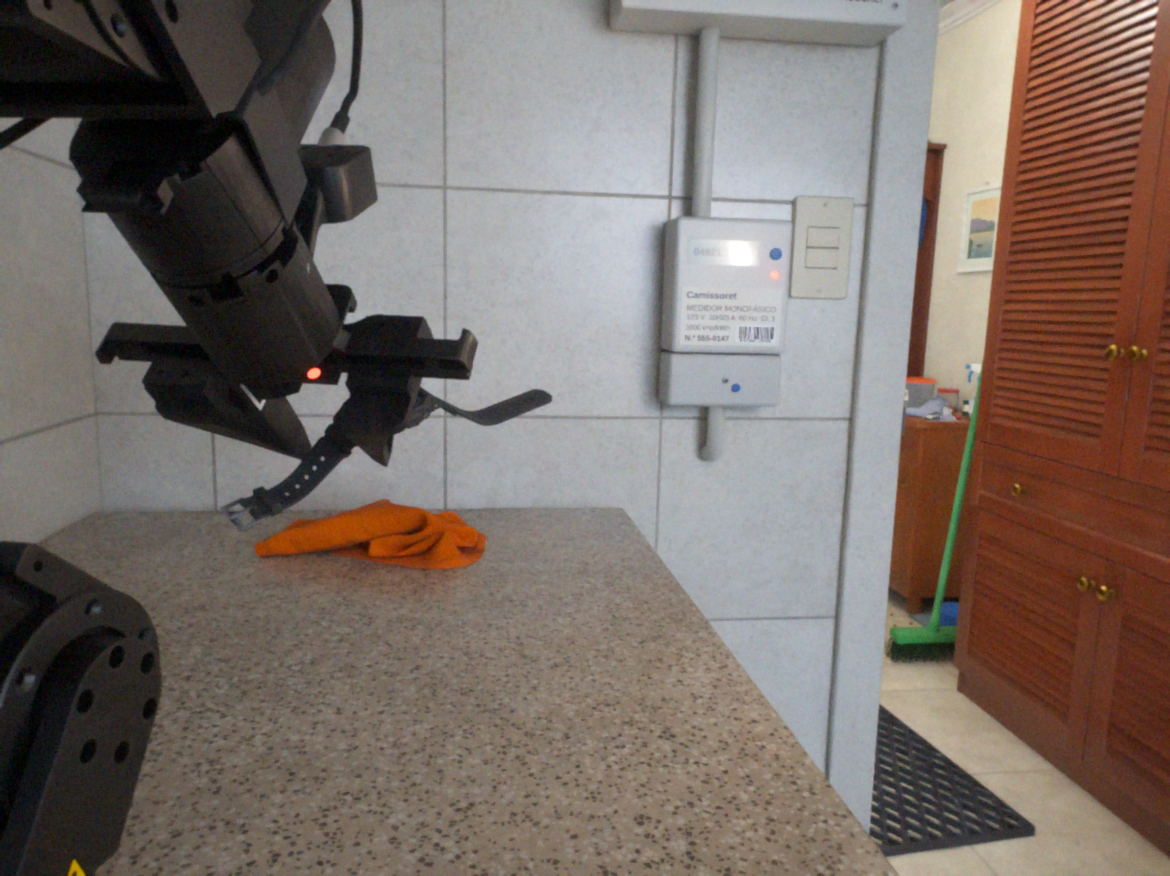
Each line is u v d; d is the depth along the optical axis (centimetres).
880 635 105.8
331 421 94.1
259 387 35.9
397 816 38.1
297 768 41.8
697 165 91.8
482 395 95.8
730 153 95.2
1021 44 226.5
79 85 26.8
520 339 95.4
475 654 55.7
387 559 75.0
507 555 77.6
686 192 95.3
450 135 91.0
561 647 57.2
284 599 65.0
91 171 27.8
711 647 57.8
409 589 67.9
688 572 102.5
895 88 95.1
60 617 21.8
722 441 97.3
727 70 93.7
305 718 46.8
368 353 36.8
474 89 90.6
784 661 106.1
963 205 341.6
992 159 323.3
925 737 228.9
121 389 90.7
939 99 359.7
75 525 84.3
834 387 101.3
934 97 363.5
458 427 96.1
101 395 90.5
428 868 34.7
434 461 96.3
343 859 35.2
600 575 72.5
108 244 88.3
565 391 97.0
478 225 92.8
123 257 88.7
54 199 81.7
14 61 24.0
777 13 86.1
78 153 28.4
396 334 38.1
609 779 41.5
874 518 103.1
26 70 24.4
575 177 93.4
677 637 59.4
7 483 73.5
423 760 42.8
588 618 62.5
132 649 23.2
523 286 94.5
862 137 96.9
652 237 95.6
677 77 93.2
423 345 36.7
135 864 34.7
